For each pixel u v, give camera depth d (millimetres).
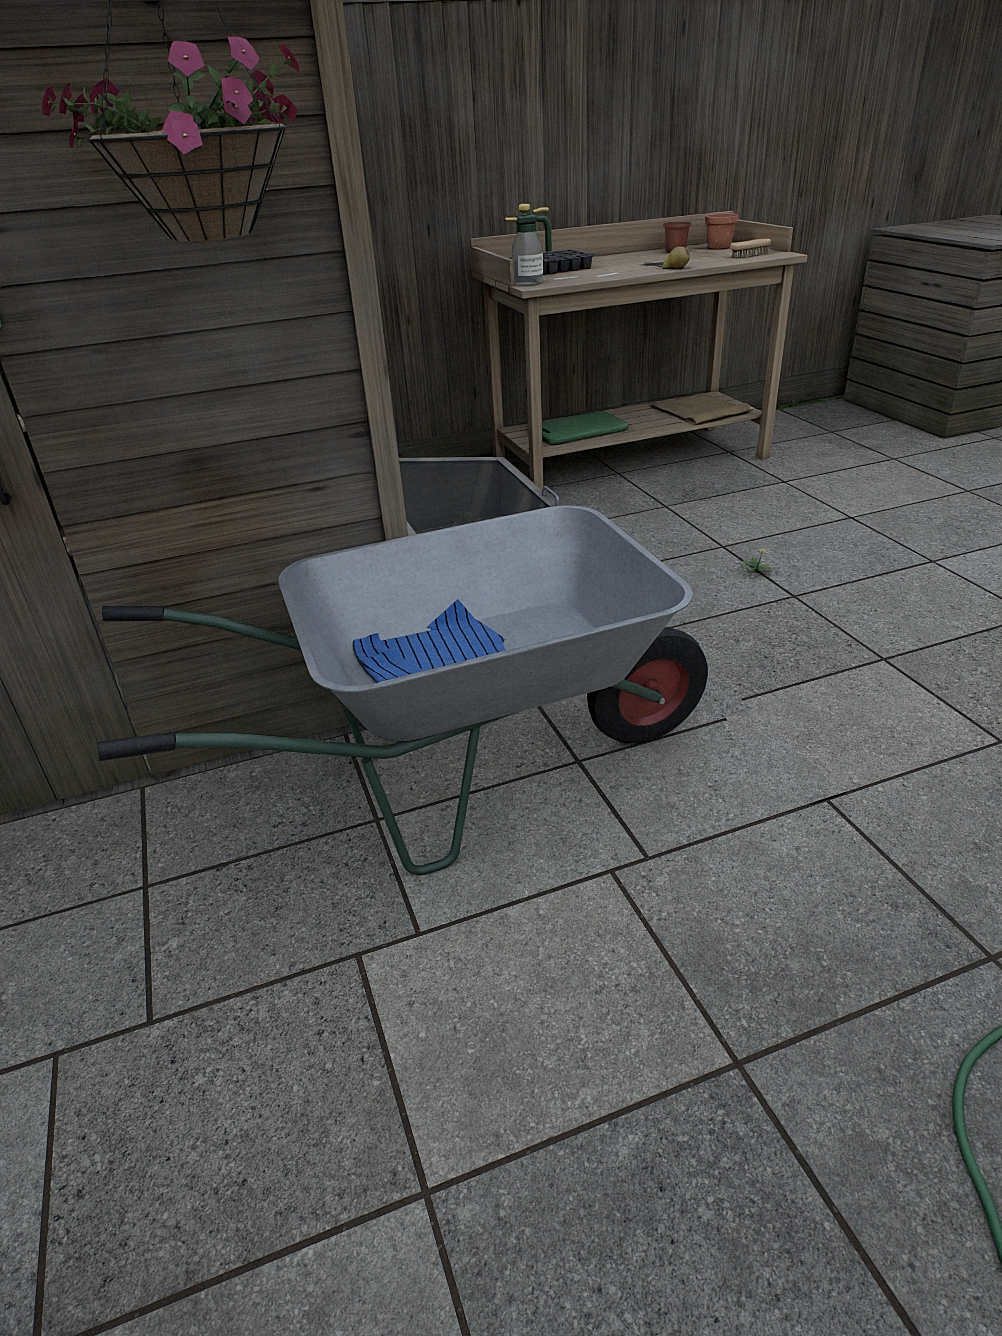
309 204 1692
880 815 2007
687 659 2151
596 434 3731
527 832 2022
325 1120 1469
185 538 1942
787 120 3827
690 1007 1613
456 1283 1255
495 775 2198
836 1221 1298
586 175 3645
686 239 3665
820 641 2645
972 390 3961
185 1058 1580
